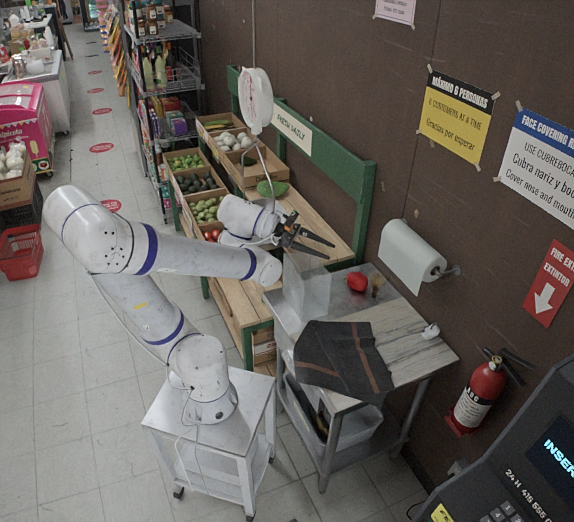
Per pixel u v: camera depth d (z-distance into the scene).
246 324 1.892
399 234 1.460
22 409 2.139
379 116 1.560
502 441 0.872
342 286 1.755
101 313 2.751
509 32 0.948
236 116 3.126
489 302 1.275
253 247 1.391
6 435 2.006
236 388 1.545
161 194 3.416
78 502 1.774
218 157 2.662
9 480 1.819
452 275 1.411
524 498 0.824
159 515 1.761
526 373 1.185
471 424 1.324
